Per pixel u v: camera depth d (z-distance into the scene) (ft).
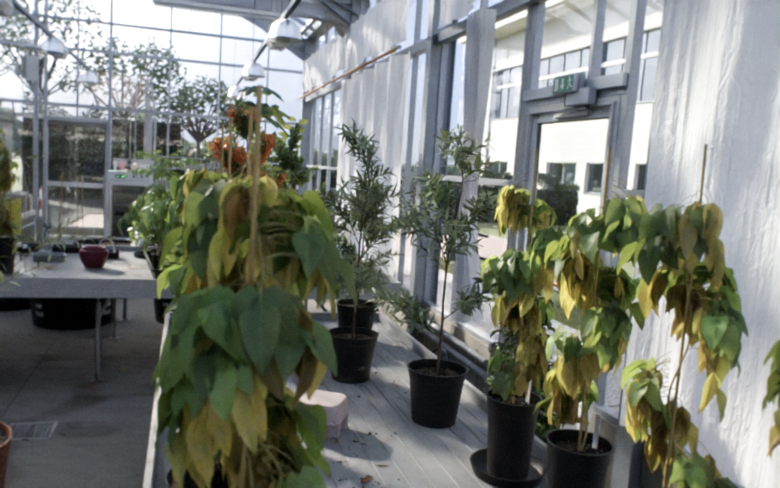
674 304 4.362
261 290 2.481
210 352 2.307
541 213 6.280
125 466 11.323
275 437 2.665
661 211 3.970
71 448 11.871
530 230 6.109
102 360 16.955
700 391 8.072
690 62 8.687
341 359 8.663
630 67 10.573
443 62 18.526
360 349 8.626
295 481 2.435
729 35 7.701
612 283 5.211
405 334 10.944
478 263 15.001
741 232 7.703
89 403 14.028
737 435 7.739
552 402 5.326
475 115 14.267
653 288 4.305
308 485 2.468
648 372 4.166
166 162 14.639
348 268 2.639
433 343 18.275
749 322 7.649
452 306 15.218
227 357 2.280
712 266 4.221
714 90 7.866
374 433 7.159
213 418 2.312
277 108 15.808
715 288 4.137
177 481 2.492
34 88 34.869
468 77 14.551
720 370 4.141
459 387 7.389
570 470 5.122
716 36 7.889
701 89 8.225
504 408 6.088
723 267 3.831
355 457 6.522
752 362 7.613
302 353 2.313
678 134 8.857
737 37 7.625
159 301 20.834
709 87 7.956
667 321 8.898
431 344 18.418
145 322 21.036
